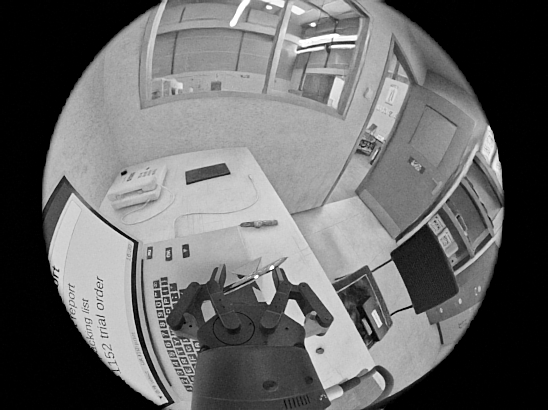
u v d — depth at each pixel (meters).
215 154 0.542
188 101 0.374
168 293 0.154
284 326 0.074
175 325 0.054
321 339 0.159
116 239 0.121
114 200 0.222
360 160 3.526
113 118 0.206
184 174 0.412
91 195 0.170
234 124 0.546
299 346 0.056
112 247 0.106
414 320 0.538
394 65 2.383
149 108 0.299
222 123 0.518
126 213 0.243
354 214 1.597
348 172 2.535
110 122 0.205
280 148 0.758
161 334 0.097
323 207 1.568
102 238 0.089
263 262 0.264
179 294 0.161
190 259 0.212
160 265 0.183
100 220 0.093
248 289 0.200
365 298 0.440
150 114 0.319
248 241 0.292
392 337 0.486
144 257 0.179
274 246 0.296
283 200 1.166
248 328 0.070
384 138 5.080
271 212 0.366
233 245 0.254
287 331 0.069
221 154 0.549
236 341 0.057
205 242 0.244
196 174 0.404
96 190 0.198
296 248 0.302
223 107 0.464
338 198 1.771
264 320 0.072
